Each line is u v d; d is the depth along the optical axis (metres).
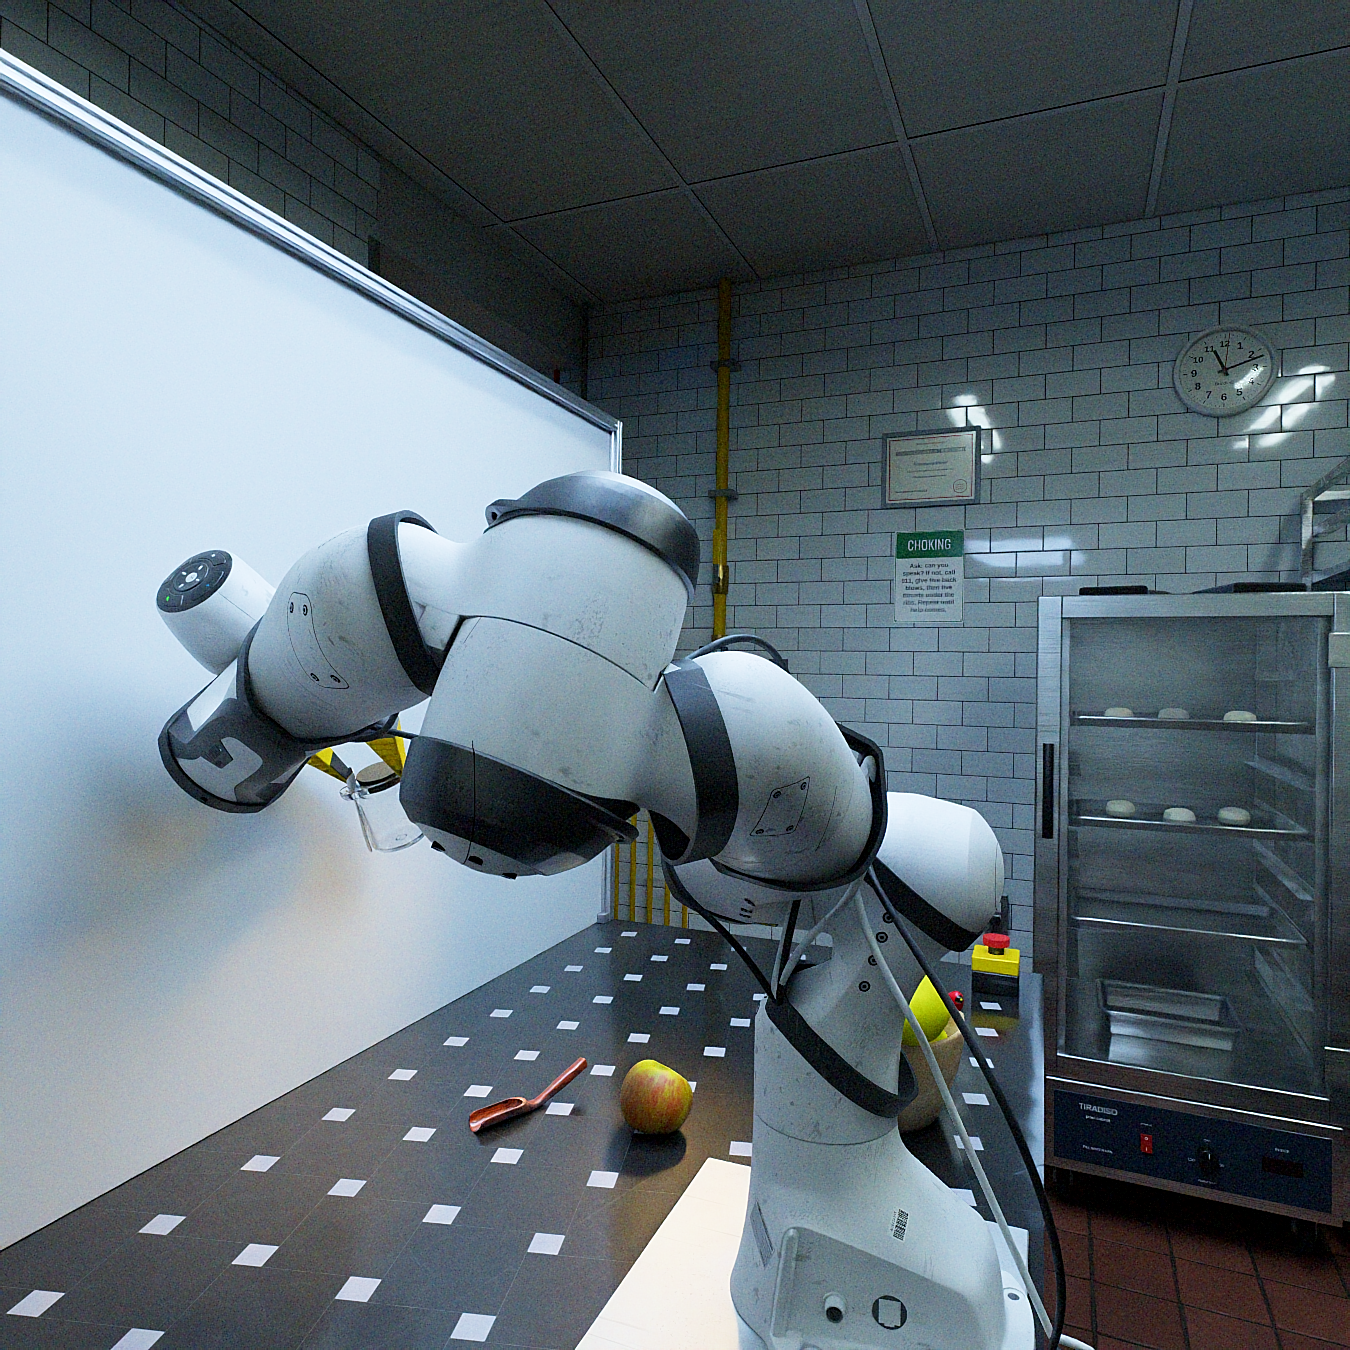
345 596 0.454
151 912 0.878
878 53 2.019
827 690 3.079
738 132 2.325
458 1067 1.112
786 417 3.149
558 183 2.584
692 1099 0.967
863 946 0.647
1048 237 2.830
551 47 2.019
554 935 1.605
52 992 0.792
